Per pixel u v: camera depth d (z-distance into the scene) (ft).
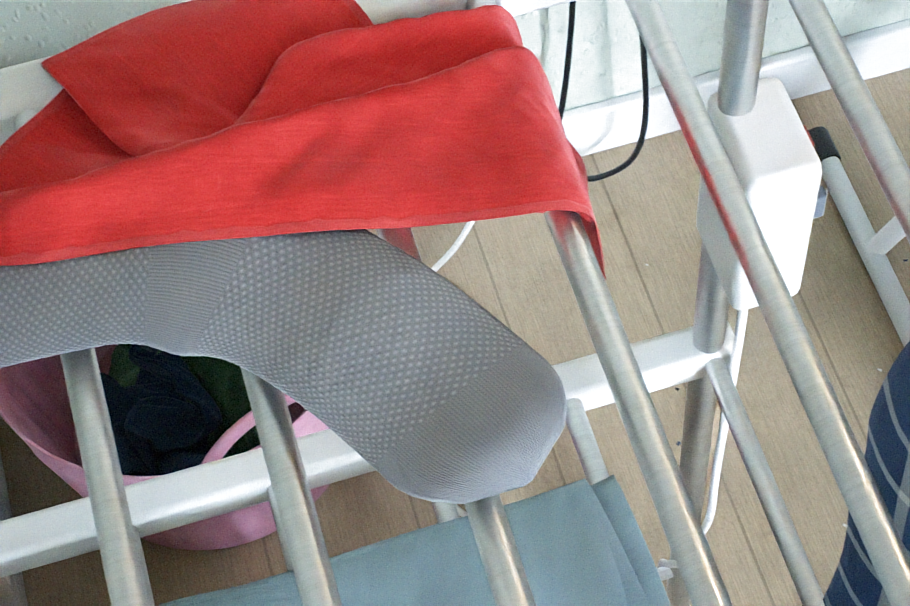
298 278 2.681
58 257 2.715
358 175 2.748
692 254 6.560
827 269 6.500
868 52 6.760
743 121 3.496
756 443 4.156
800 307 6.427
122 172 2.722
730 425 4.195
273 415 2.612
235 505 4.194
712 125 2.838
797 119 3.498
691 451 4.693
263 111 2.829
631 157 6.544
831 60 2.887
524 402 2.542
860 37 6.705
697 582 2.455
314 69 2.882
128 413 5.762
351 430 2.546
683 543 2.484
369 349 2.600
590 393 4.239
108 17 5.576
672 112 6.722
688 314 6.436
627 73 6.541
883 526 2.479
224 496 4.151
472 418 2.534
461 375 2.581
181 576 6.031
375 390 2.571
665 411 6.248
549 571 3.958
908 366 2.822
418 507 6.113
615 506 4.053
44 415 6.035
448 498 2.476
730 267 3.712
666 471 2.537
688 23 6.404
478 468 2.487
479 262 6.588
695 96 2.861
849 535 3.266
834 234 6.573
